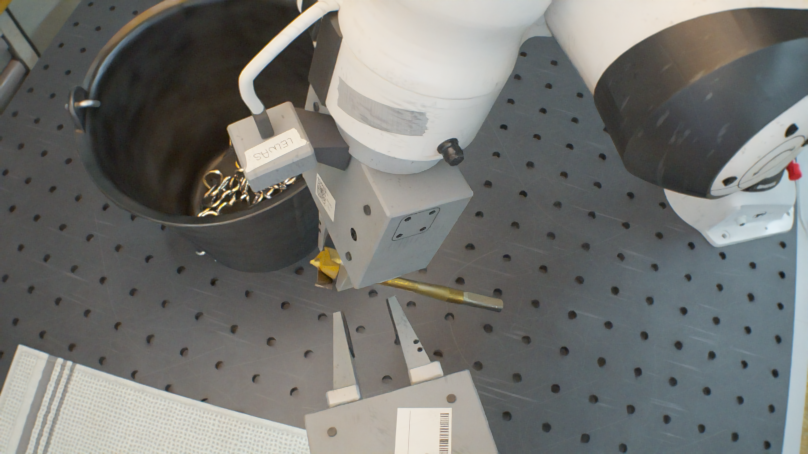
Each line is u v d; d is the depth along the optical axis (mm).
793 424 707
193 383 724
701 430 715
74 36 956
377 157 309
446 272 789
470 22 220
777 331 757
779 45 180
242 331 753
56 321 751
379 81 255
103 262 787
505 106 898
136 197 603
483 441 342
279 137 295
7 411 696
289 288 777
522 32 244
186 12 649
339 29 261
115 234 805
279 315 762
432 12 219
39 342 739
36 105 896
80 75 920
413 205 312
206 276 782
